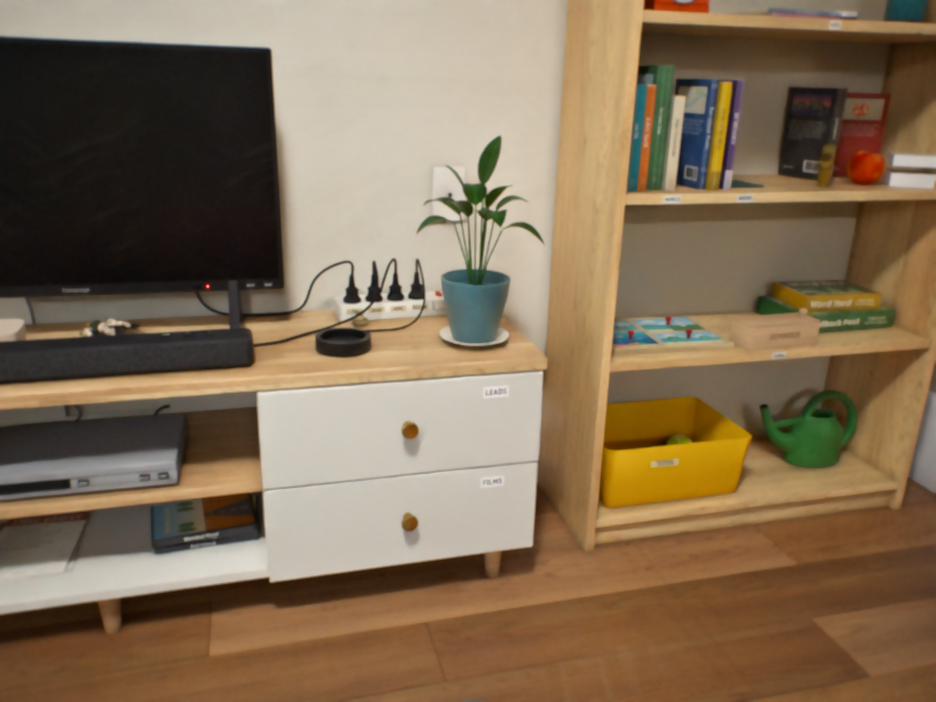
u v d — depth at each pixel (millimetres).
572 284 1706
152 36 1475
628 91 1417
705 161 1560
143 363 1291
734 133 1557
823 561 1724
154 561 1458
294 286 1696
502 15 1630
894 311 1877
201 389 1288
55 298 1577
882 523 1883
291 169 1617
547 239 1818
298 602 1541
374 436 1393
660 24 1427
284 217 1644
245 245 1461
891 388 1926
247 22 1509
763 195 1565
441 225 1740
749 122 1835
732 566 1696
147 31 1470
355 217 1683
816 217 1968
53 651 1398
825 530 1845
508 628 1484
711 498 1820
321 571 1454
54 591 1369
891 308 1883
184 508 1557
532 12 1644
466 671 1374
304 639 1441
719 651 1441
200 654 1398
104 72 1316
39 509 1309
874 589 1634
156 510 1547
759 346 1705
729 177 1586
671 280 1916
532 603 1557
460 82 1651
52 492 1324
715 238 1911
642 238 1858
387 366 1373
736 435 1849
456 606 1541
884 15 1674
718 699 1330
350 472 1404
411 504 1459
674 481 1779
